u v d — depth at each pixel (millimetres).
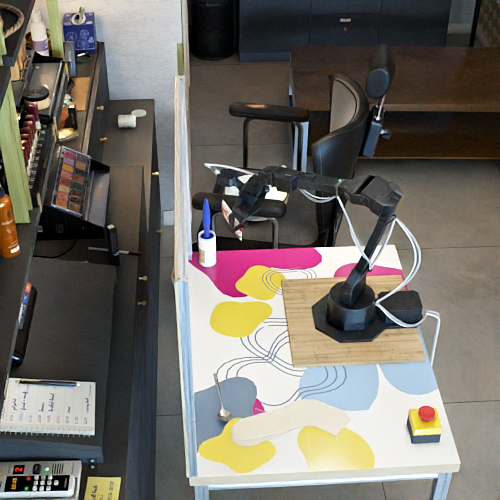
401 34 5243
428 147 4307
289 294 2598
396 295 2516
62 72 2429
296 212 3277
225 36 5288
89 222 2485
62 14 3431
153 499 2756
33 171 2058
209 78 5183
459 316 3621
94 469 1896
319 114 4541
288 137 4681
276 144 4627
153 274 3229
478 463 3044
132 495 2024
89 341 2110
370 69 2858
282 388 2331
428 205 4219
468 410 3231
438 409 2278
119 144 3402
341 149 2883
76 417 1908
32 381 1951
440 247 3971
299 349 2424
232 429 2213
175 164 2056
